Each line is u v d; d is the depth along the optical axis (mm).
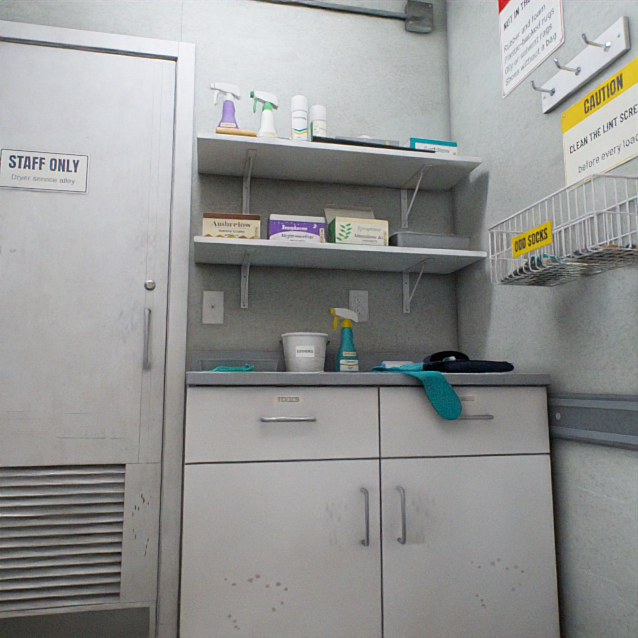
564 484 1388
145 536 1695
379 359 1889
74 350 1723
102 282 1766
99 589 1659
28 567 1643
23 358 1690
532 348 1538
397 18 2109
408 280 1973
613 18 1262
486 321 1791
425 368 1465
